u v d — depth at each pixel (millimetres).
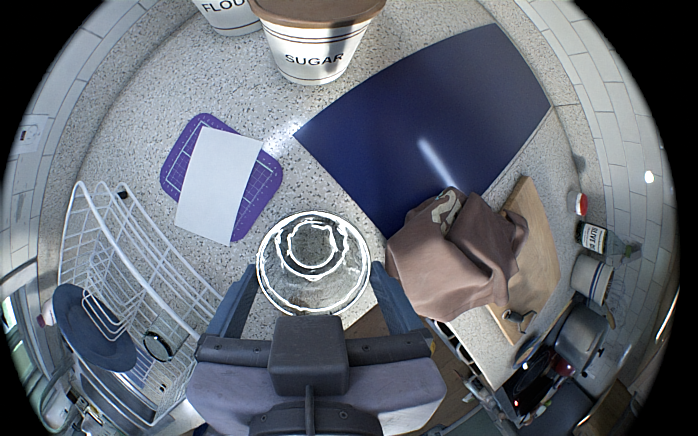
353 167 290
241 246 303
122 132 213
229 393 80
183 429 426
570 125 270
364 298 349
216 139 252
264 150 271
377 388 88
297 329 97
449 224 305
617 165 169
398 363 102
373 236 323
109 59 92
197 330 331
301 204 298
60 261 139
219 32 186
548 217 363
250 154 265
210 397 76
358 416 73
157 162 247
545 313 461
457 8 203
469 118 283
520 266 356
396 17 218
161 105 219
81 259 252
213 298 319
